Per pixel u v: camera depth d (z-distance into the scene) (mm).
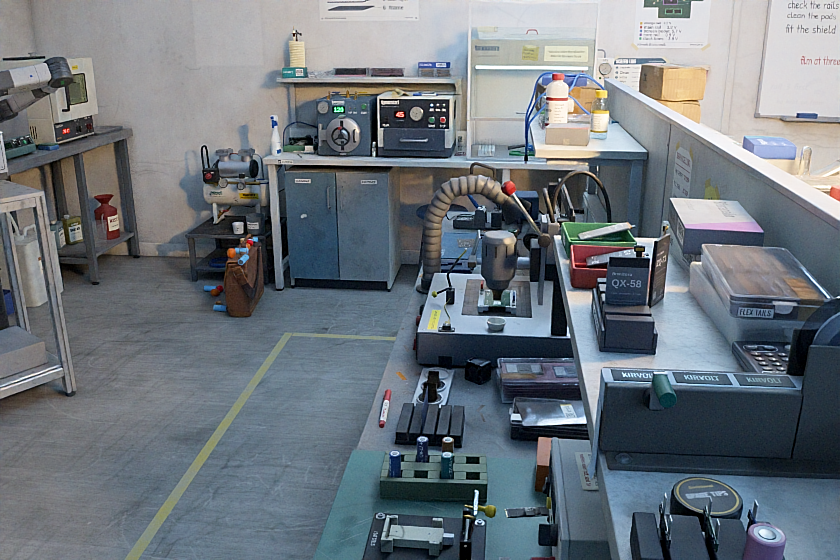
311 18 4459
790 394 520
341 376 3332
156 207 4950
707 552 418
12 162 3635
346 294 4332
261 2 4459
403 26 4417
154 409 3039
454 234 2642
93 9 4577
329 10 4429
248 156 4512
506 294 1787
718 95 4345
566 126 1963
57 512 2381
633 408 536
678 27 4249
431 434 1322
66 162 4918
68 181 4960
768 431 530
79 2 4572
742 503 467
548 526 876
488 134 4469
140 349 3600
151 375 3334
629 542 460
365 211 4210
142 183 4907
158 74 4665
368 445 1333
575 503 885
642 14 4250
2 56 4375
